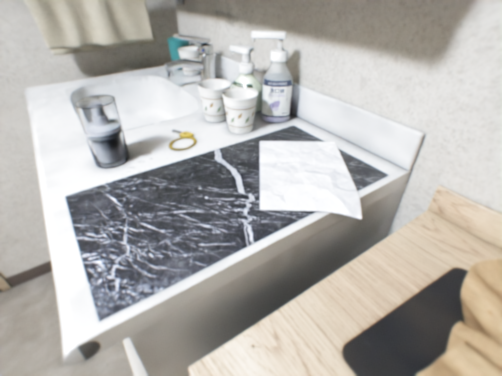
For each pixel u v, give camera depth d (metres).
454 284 0.370
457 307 0.345
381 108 0.516
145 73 0.985
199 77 0.945
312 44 0.596
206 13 0.897
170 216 0.403
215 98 0.621
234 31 0.807
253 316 0.436
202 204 0.424
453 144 0.435
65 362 0.267
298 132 0.615
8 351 1.047
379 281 0.378
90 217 0.402
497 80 0.376
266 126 0.645
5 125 0.954
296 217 0.401
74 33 0.865
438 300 0.351
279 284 0.432
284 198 0.434
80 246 0.359
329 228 0.434
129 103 0.980
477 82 0.390
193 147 0.567
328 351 0.308
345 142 0.582
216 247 0.357
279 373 0.291
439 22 0.403
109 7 0.883
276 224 0.390
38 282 1.252
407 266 0.397
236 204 0.424
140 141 0.587
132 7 0.916
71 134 0.614
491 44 0.373
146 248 0.357
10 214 1.092
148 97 0.996
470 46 0.386
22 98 0.942
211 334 0.392
